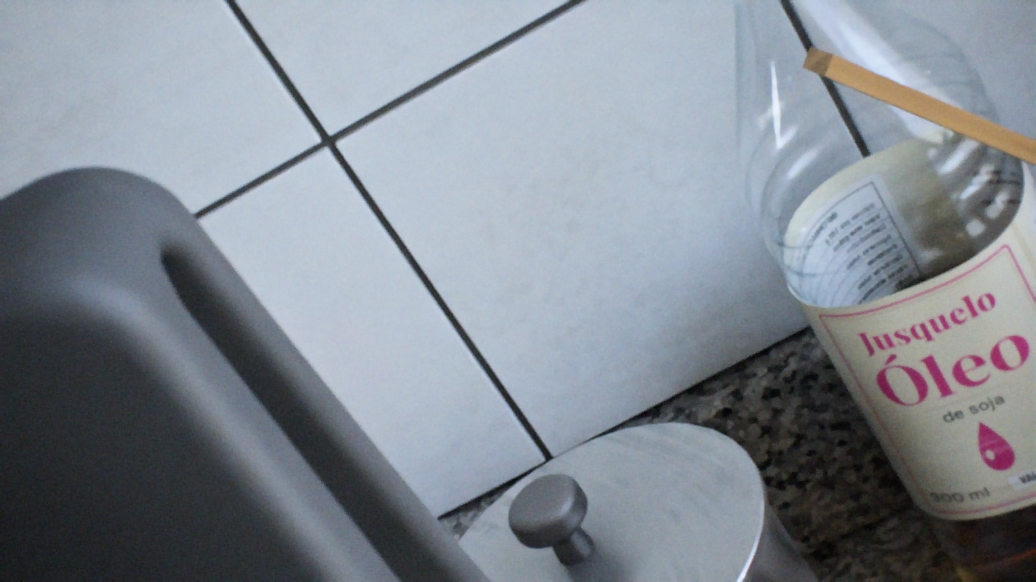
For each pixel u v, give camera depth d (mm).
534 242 679
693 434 610
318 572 79
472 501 737
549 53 644
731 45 648
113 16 625
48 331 73
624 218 677
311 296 683
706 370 711
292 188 661
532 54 644
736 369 713
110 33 628
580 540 581
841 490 725
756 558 555
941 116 496
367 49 638
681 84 653
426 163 660
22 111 639
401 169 661
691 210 678
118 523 78
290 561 79
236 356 84
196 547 79
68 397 75
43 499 77
